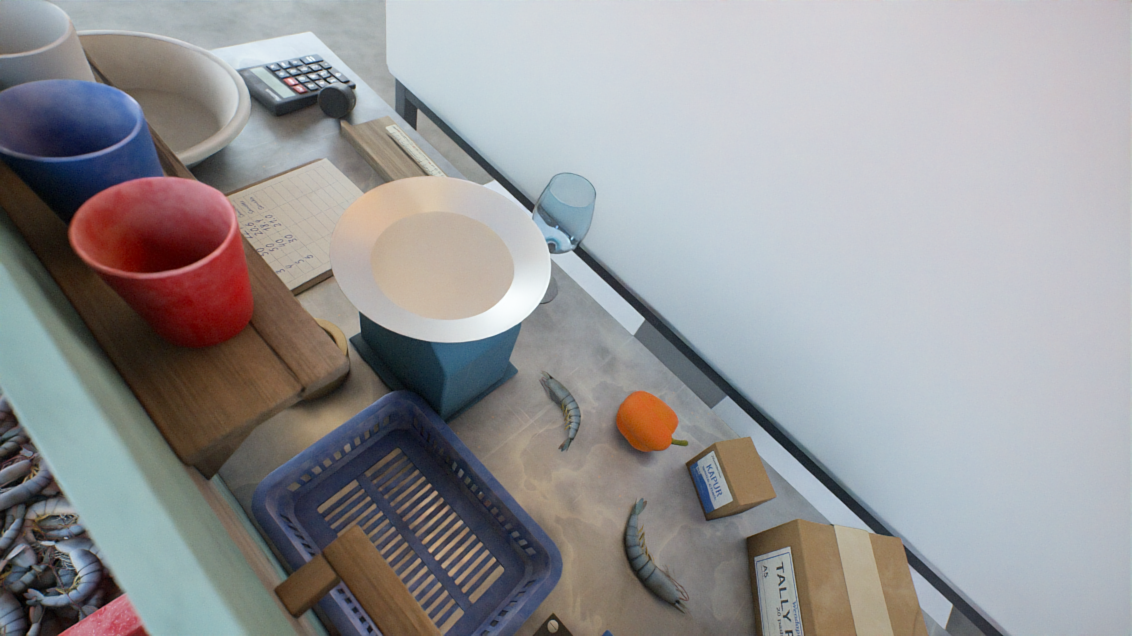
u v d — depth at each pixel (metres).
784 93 0.630
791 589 0.615
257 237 0.789
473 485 0.675
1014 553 0.727
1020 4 0.462
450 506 0.651
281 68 0.993
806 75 0.604
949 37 0.503
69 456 0.202
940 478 0.746
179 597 0.187
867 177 0.614
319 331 0.417
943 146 0.549
